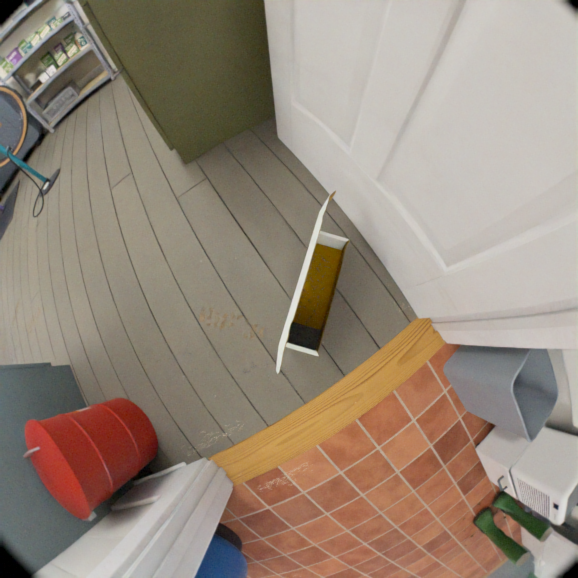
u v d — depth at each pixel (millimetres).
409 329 642
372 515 512
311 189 736
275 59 416
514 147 154
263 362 631
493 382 378
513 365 348
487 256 295
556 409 326
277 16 270
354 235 703
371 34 195
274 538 492
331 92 377
